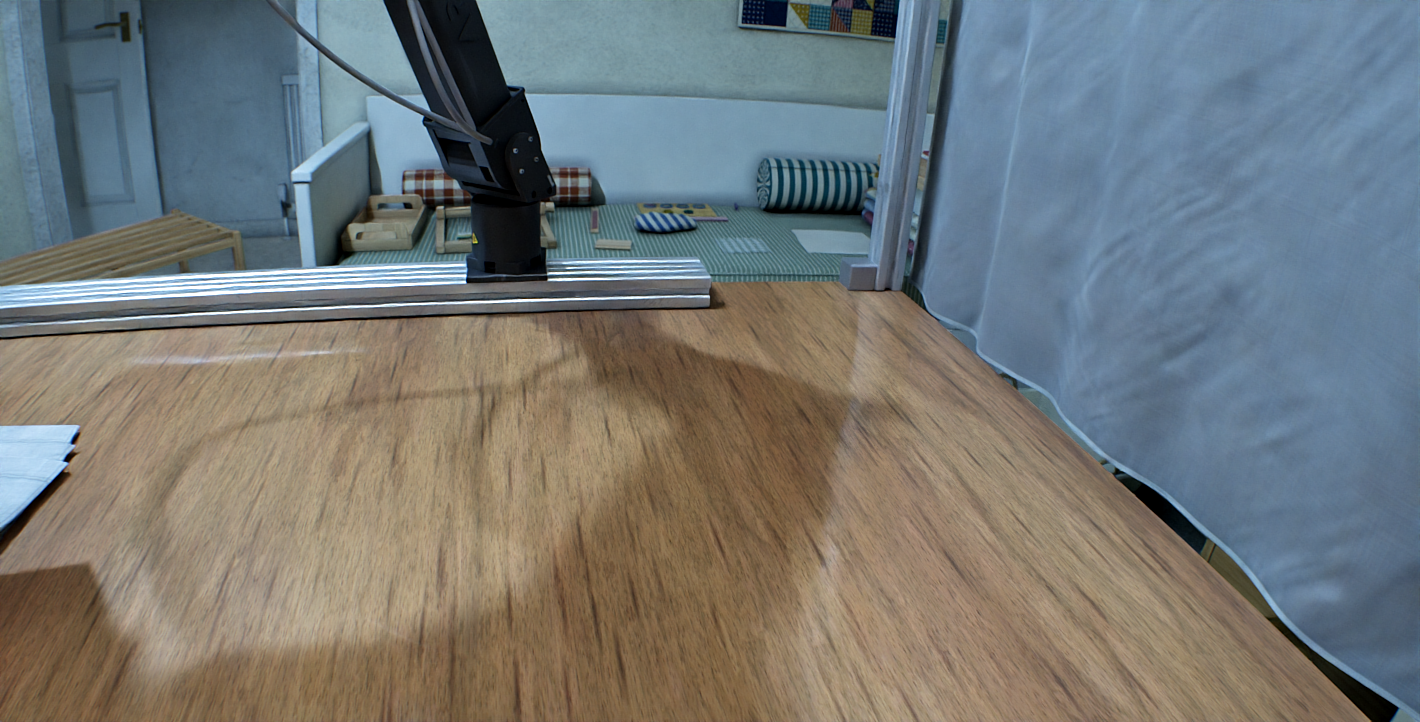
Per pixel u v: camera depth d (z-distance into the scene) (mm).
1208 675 365
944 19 2506
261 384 557
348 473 468
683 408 578
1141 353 517
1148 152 493
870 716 338
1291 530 403
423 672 337
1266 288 426
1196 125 451
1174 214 477
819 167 2480
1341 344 372
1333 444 373
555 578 404
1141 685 359
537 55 2309
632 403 579
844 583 419
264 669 324
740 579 416
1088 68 555
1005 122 676
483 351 637
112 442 467
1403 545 332
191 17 2979
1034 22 597
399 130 2269
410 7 492
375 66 2209
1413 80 313
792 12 2401
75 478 426
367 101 2209
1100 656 377
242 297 639
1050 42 581
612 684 344
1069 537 468
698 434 547
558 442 523
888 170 792
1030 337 650
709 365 645
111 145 2928
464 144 631
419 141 2297
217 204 3353
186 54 3039
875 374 655
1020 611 406
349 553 403
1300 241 398
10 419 475
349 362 601
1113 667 370
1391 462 335
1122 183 521
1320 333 388
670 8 2334
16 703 276
